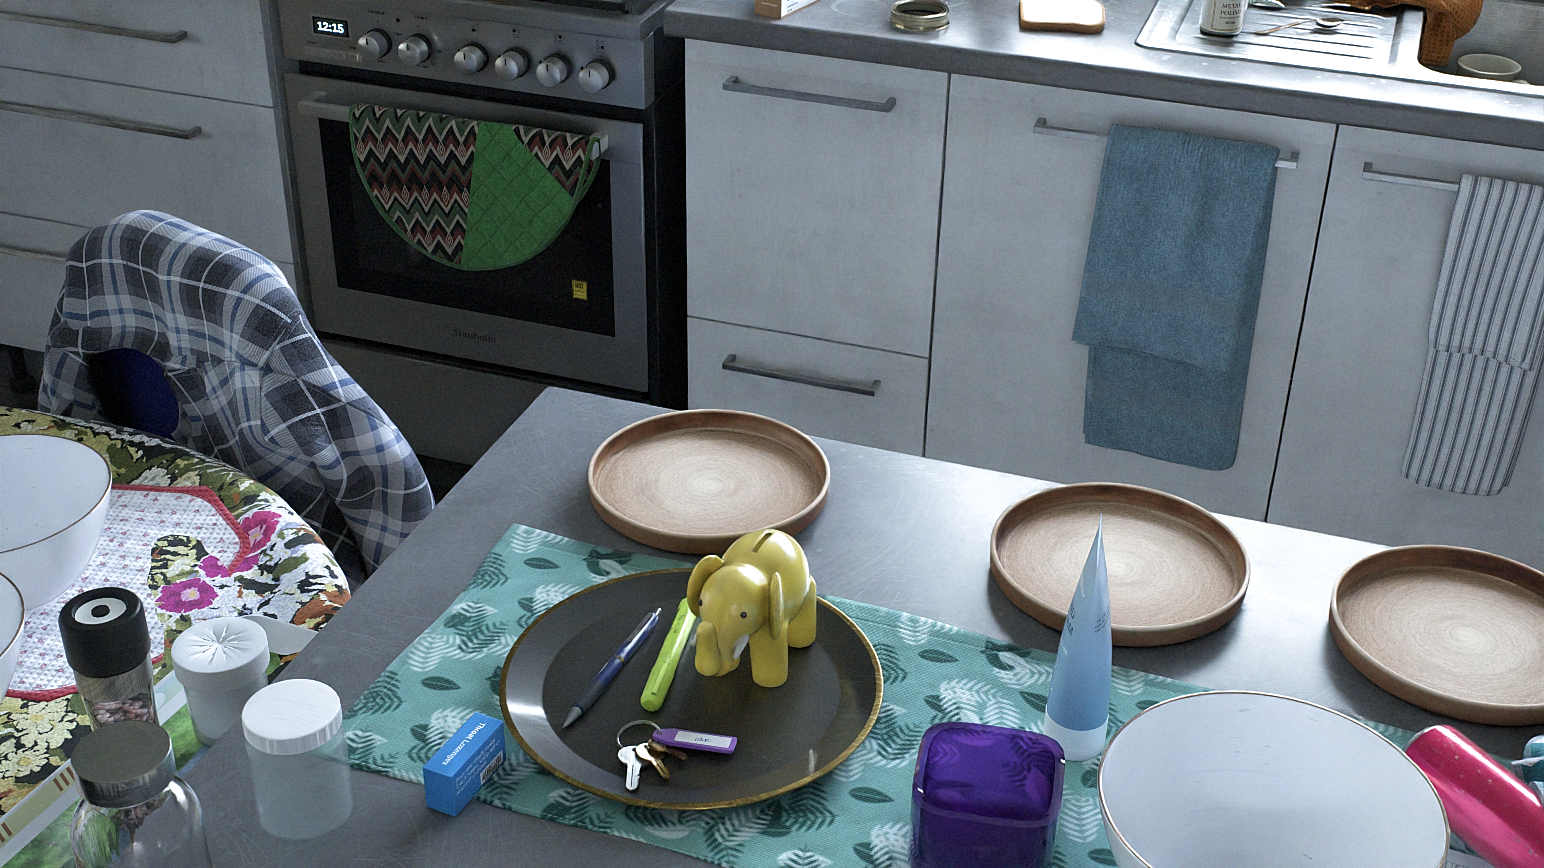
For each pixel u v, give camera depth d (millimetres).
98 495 1645
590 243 2808
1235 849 1165
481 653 1345
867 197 2603
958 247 2594
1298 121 2350
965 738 1272
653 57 2671
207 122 2935
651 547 1466
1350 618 1388
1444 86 2329
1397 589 1421
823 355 2755
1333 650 1365
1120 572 1435
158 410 2037
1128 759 1138
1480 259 2307
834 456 1589
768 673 1301
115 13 2891
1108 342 2536
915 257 2624
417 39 2724
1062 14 2510
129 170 3036
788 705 1291
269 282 1855
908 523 1502
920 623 1384
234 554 1709
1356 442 2538
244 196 2983
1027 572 1433
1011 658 1350
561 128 2725
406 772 1233
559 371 2945
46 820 1401
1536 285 2300
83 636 1290
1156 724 1151
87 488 1659
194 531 1743
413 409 3084
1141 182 2406
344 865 1159
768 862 1166
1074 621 1196
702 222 2712
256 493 1779
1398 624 1383
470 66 2690
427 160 2753
